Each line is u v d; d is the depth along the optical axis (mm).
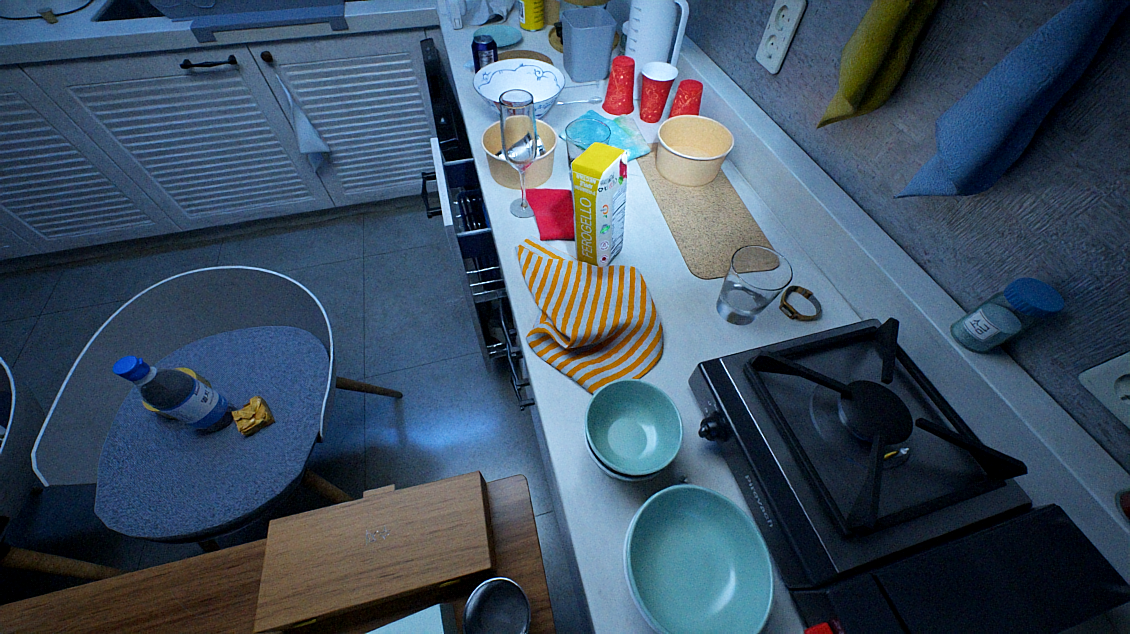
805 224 742
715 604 420
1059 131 451
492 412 1432
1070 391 487
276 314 1027
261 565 540
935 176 539
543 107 887
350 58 1422
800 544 425
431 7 1354
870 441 461
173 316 971
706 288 705
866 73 570
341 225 1937
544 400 583
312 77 1438
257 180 1667
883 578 391
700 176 831
